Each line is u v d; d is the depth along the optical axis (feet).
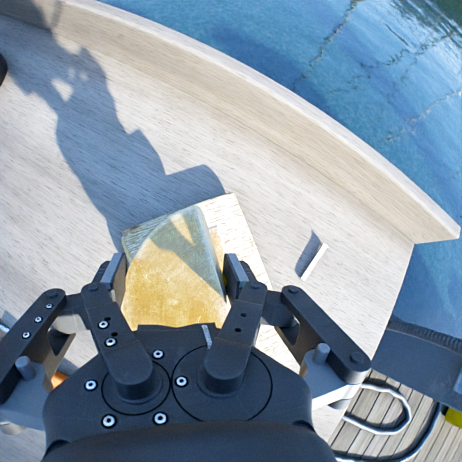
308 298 0.379
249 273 0.475
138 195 0.903
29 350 0.221
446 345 1.686
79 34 0.863
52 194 0.838
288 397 0.214
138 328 0.290
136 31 0.744
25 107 0.851
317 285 0.988
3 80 0.837
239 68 0.765
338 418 0.925
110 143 0.908
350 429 3.711
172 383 0.218
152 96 0.967
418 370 2.677
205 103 1.007
